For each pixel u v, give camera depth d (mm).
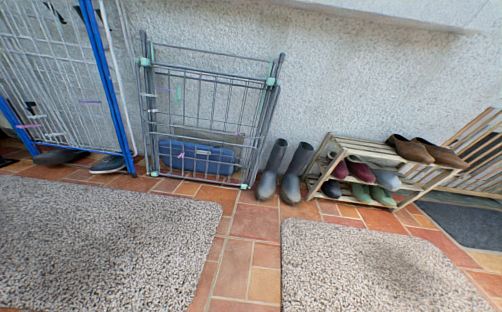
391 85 711
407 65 659
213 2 579
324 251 682
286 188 931
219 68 721
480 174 1156
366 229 818
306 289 551
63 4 616
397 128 843
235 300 505
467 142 998
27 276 482
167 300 478
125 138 779
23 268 497
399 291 586
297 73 710
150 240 623
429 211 1015
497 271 718
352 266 643
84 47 602
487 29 568
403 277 632
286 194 905
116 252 571
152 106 776
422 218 958
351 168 857
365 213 929
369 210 956
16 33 695
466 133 978
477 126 944
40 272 494
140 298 473
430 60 640
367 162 945
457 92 707
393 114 796
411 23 545
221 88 779
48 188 771
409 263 687
